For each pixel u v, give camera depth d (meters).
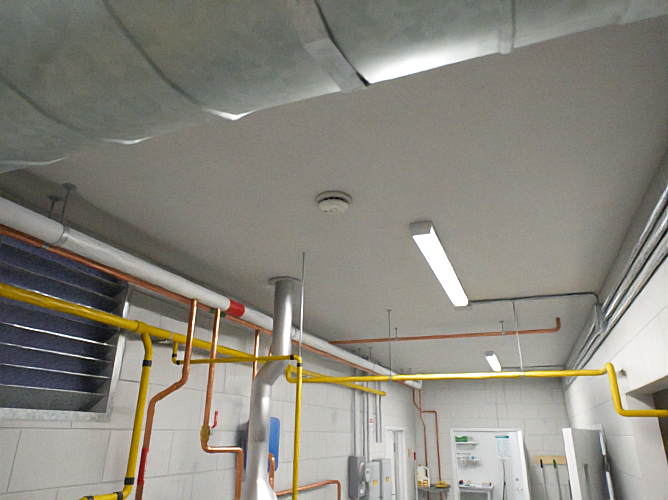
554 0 0.340
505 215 1.833
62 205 1.794
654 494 2.271
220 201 1.748
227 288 2.815
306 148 1.415
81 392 1.898
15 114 0.463
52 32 0.382
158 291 2.172
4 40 0.394
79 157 1.476
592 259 2.281
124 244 2.165
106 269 1.902
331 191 1.663
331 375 4.328
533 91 1.169
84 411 1.999
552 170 1.517
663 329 1.652
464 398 7.000
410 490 6.463
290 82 0.426
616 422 2.803
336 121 1.291
